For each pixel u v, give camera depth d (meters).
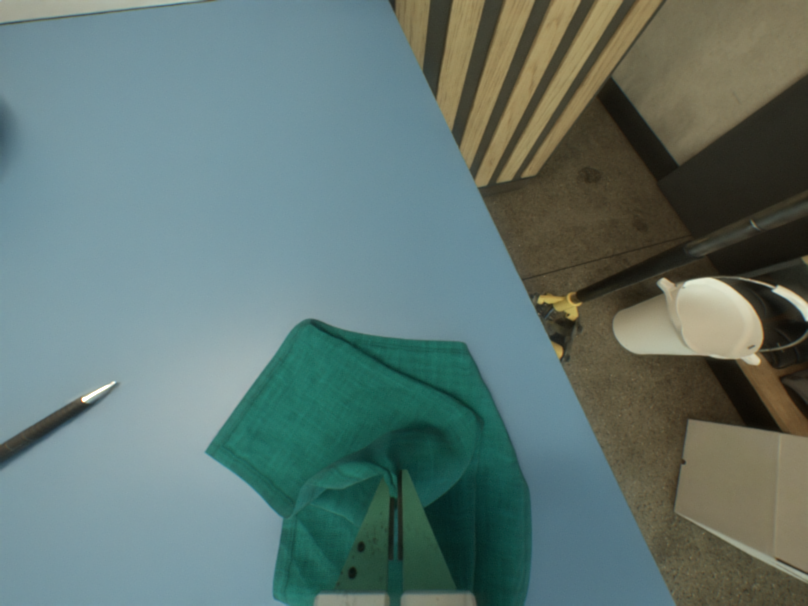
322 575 0.147
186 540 0.157
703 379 0.979
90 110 0.260
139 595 0.148
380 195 0.242
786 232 0.922
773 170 0.916
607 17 0.589
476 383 0.181
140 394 0.181
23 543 0.154
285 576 0.147
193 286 0.207
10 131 0.248
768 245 0.970
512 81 0.684
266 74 0.286
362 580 0.082
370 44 0.310
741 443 0.771
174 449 0.172
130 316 0.198
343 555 0.153
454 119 0.732
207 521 0.160
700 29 1.013
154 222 0.224
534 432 0.184
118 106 0.263
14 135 0.247
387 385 0.173
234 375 0.187
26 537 0.154
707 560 0.804
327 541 0.156
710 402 0.953
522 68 0.654
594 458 0.180
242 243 0.221
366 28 0.319
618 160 1.308
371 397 0.174
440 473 0.140
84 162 0.240
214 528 0.159
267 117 0.267
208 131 0.258
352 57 0.301
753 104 0.934
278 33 0.309
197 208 0.230
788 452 0.681
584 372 0.969
